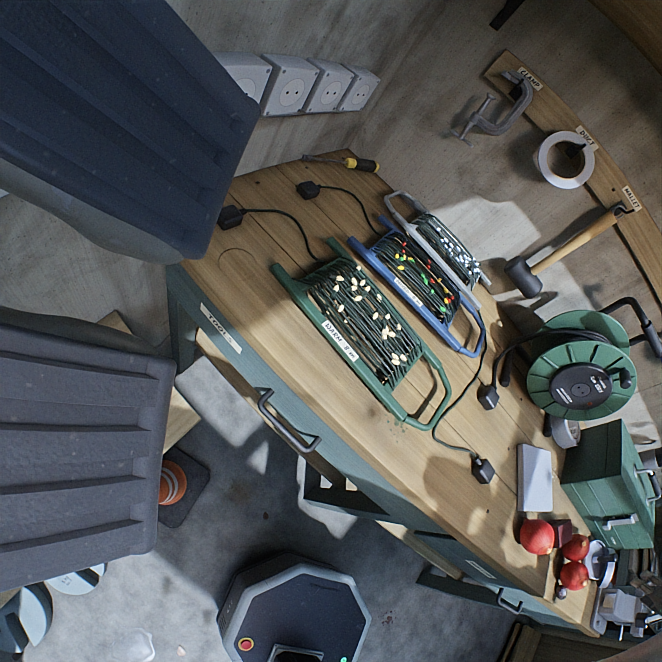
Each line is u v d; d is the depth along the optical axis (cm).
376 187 74.1
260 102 36.0
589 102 39.6
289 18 28.1
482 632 109.7
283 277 42.7
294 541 100.8
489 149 58.1
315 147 65.4
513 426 59.2
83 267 37.0
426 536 53.3
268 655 57.1
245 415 116.0
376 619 96.1
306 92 38.9
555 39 35.8
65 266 33.3
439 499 42.6
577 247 54.3
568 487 57.8
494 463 51.7
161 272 57.9
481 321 63.3
